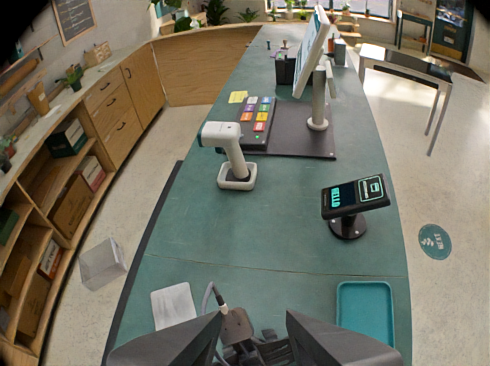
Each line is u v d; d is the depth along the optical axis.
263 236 0.646
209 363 0.108
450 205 1.720
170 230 0.680
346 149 0.815
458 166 1.972
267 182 0.753
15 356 0.883
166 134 2.550
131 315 0.539
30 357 1.018
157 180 2.137
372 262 0.575
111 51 2.303
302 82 0.610
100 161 2.032
